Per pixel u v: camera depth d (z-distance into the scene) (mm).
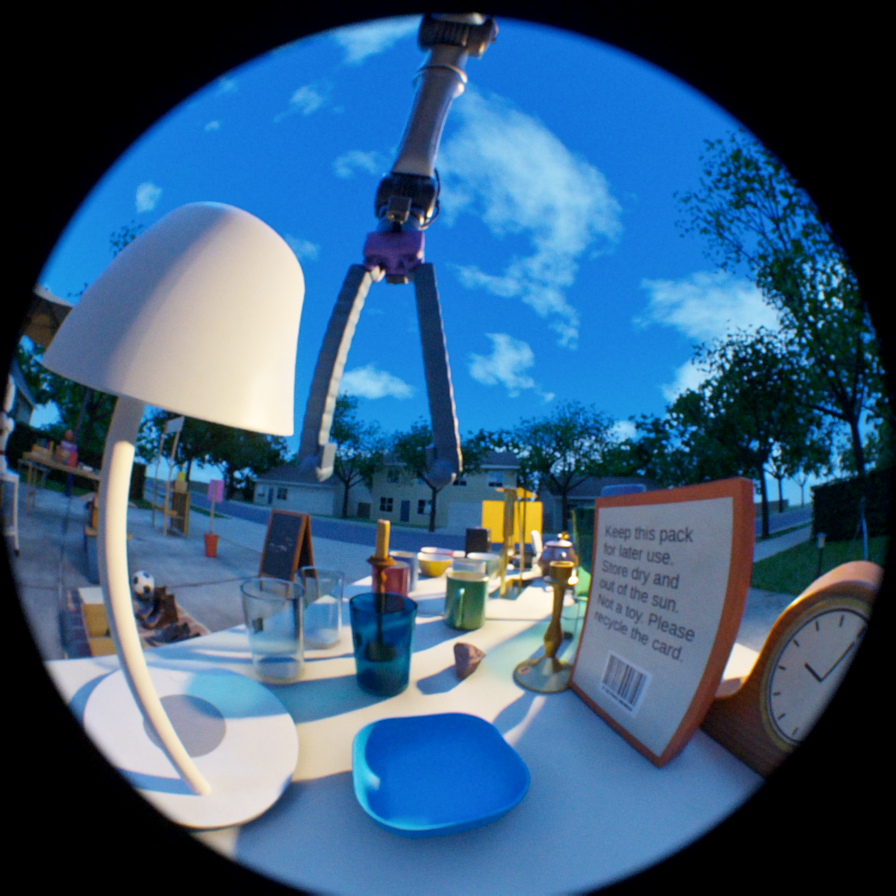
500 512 1831
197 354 58
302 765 70
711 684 56
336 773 73
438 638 340
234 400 78
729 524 85
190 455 6982
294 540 1979
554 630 233
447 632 365
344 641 290
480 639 341
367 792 57
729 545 82
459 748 112
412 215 229
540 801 53
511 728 140
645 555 154
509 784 67
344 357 273
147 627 513
